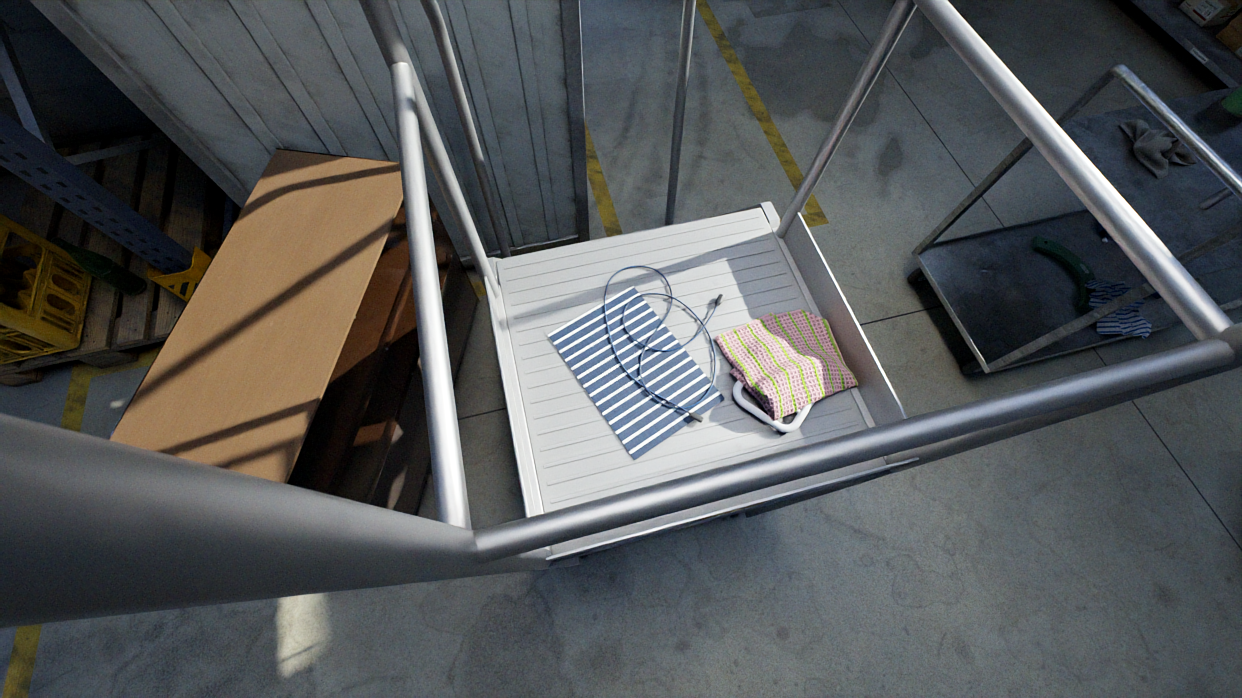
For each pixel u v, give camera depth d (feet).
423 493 5.708
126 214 4.829
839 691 4.927
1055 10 9.598
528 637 5.108
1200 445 5.998
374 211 4.102
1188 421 6.124
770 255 3.153
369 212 4.097
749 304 3.001
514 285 3.048
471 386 6.264
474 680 4.948
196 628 5.125
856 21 9.419
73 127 7.296
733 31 9.272
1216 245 3.581
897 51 9.057
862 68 2.143
